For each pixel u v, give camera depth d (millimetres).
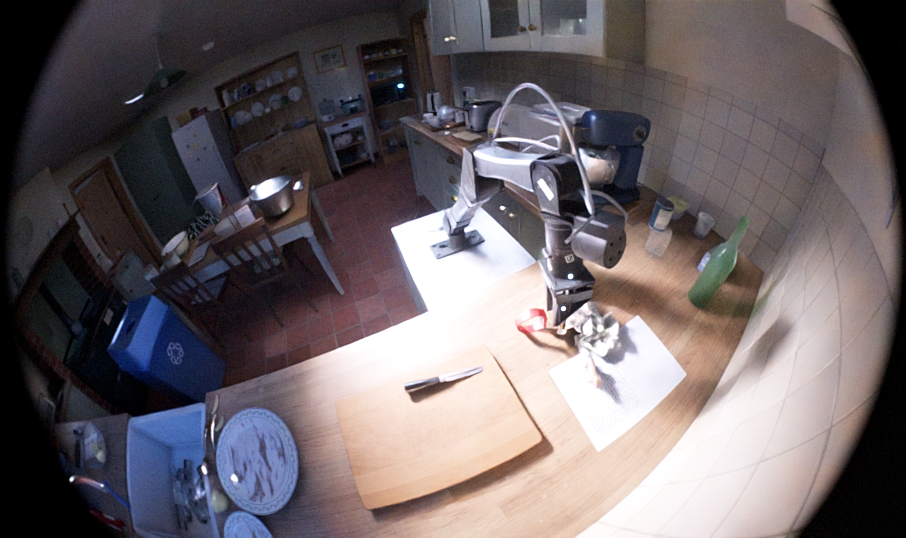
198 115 2010
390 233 2467
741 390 230
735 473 92
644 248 740
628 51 692
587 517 258
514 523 280
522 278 716
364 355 580
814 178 247
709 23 390
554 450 378
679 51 579
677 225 805
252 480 309
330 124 3033
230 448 353
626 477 296
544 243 1090
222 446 346
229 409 442
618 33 628
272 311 1625
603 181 896
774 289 348
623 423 383
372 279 2034
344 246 2396
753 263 584
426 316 655
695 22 439
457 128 1840
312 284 2048
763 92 342
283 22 1793
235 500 249
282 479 327
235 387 495
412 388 478
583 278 396
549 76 1289
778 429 75
